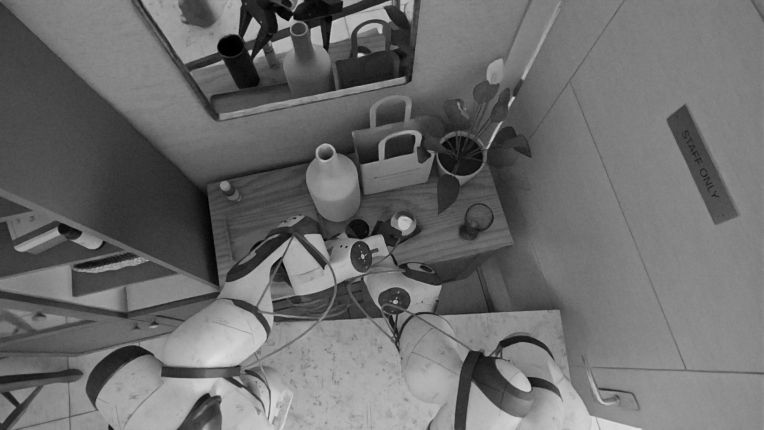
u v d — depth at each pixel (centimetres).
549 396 86.5
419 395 78.1
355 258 98.1
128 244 96.9
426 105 141.0
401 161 130.0
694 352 88.1
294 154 151.6
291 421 131.0
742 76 65.5
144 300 156.3
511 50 121.5
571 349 143.7
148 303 156.0
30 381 188.3
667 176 84.9
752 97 64.7
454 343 84.3
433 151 128.1
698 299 83.9
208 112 118.5
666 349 96.4
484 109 151.5
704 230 78.9
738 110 67.3
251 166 152.6
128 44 90.9
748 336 74.5
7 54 71.7
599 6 93.5
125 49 91.9
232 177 157.1
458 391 73.7
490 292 222.0
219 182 151.2
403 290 101.9
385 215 148.0
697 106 74.5
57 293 121.8
